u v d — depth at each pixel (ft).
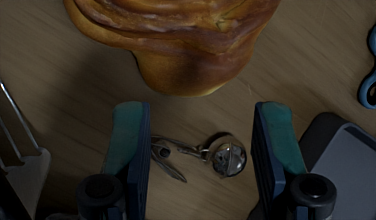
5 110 1.117
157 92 1.244
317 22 1.350
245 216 1.483
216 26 1.085
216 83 1.161
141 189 0.566
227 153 1.270
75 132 1.199
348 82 1.461
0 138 1.133
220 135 1.354
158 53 1.074
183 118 1.295
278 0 1.131
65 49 1.123
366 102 1.469
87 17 1.029
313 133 1.424
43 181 0.972
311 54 1.377
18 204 0.752
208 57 1.101
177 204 1.378
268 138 0.615
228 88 1.315
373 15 1.415
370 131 1.563
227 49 1.111
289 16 1.311
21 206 0.763
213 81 1.145
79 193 0.534
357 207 1.641
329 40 1.385
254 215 1.464
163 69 1.108
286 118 0.645
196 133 1.324
